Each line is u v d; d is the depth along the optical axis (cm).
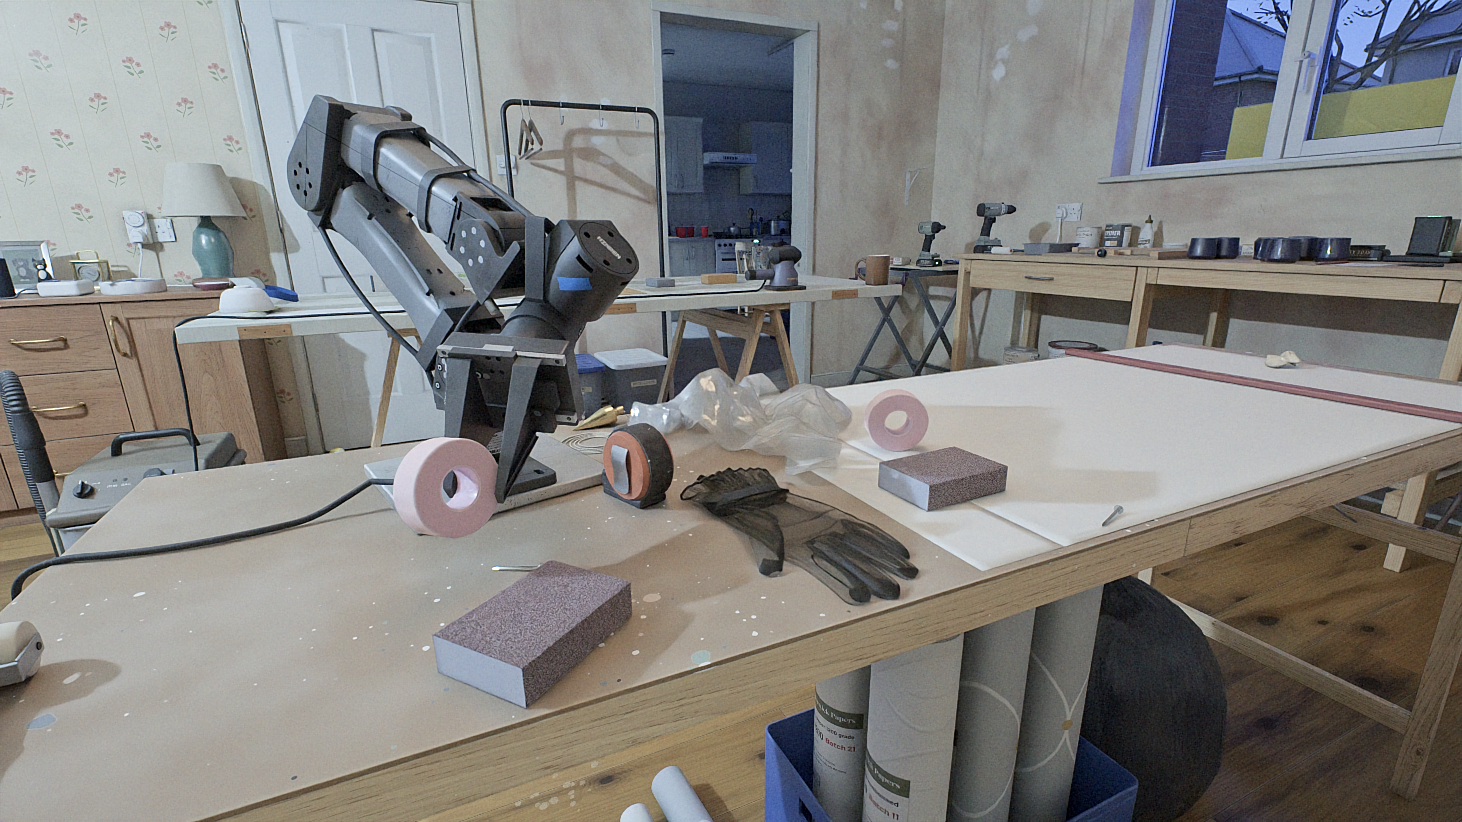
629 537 55.4
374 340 306.7
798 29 355.6
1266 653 132.9
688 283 249.1
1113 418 87.0
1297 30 253.8
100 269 248.2
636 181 339.3
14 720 35.4
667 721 38.9
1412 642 159.3
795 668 42.2
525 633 37.9
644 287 222.3
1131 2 294.7
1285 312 257.4
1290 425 82.9
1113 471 68.4
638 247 348.2
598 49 316.4
